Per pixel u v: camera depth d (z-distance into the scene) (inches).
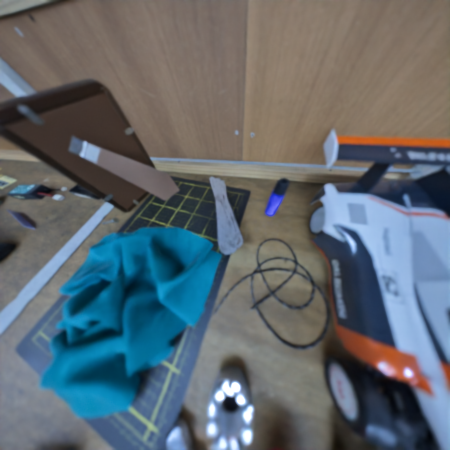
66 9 6.58
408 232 5.45
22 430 5.30
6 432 5.31
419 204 5.61
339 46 5.86
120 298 6.34
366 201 6.32
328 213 6.64
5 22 7.48
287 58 6.47
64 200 13.46
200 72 7.60
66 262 9.41
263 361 5.79
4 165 19.40
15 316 7.69
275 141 10.19
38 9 6.78
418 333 4.22
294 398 5.15
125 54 7.60
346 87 6.90
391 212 5.87
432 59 5.65
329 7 5.13
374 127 8.13
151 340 5.63
